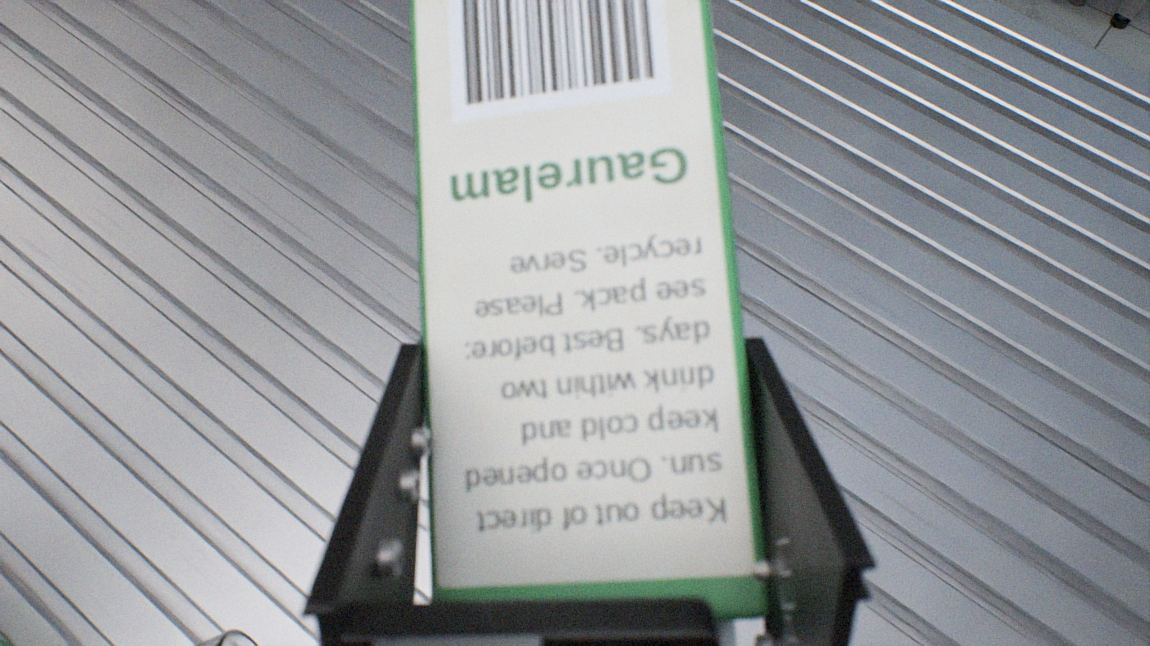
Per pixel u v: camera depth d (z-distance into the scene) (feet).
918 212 1.528
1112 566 1.229
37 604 1.144
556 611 0.387
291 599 1.194
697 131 0.588
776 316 1.417
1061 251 1.500
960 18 1.783
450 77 0.628
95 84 1.590
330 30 1.690
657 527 0.552
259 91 1.605
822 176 1.559
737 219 1.503
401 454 0.521
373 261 1.427
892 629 1.172
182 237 1.480
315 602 0.370
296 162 1.521
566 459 0.568
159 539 1.188
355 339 1.354
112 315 1.356
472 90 0.623
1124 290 1.465
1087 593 1.239
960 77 1.699
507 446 0.577
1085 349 1.404
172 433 1.264
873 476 1.280
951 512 1.258
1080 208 1.549
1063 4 6.019
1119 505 1.274
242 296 1.388
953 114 1.649
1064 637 1.177
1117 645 1.175
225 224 1.450
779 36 1.769
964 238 1.504
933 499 1.271
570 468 0.567
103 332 1.384
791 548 0.480
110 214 1.450
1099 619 1.191
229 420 1.278
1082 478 1.293
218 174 1.501
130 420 1.271
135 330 1.344
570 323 0.581
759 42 1.722
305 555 1.186
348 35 1.681
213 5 1.710
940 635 1.175
